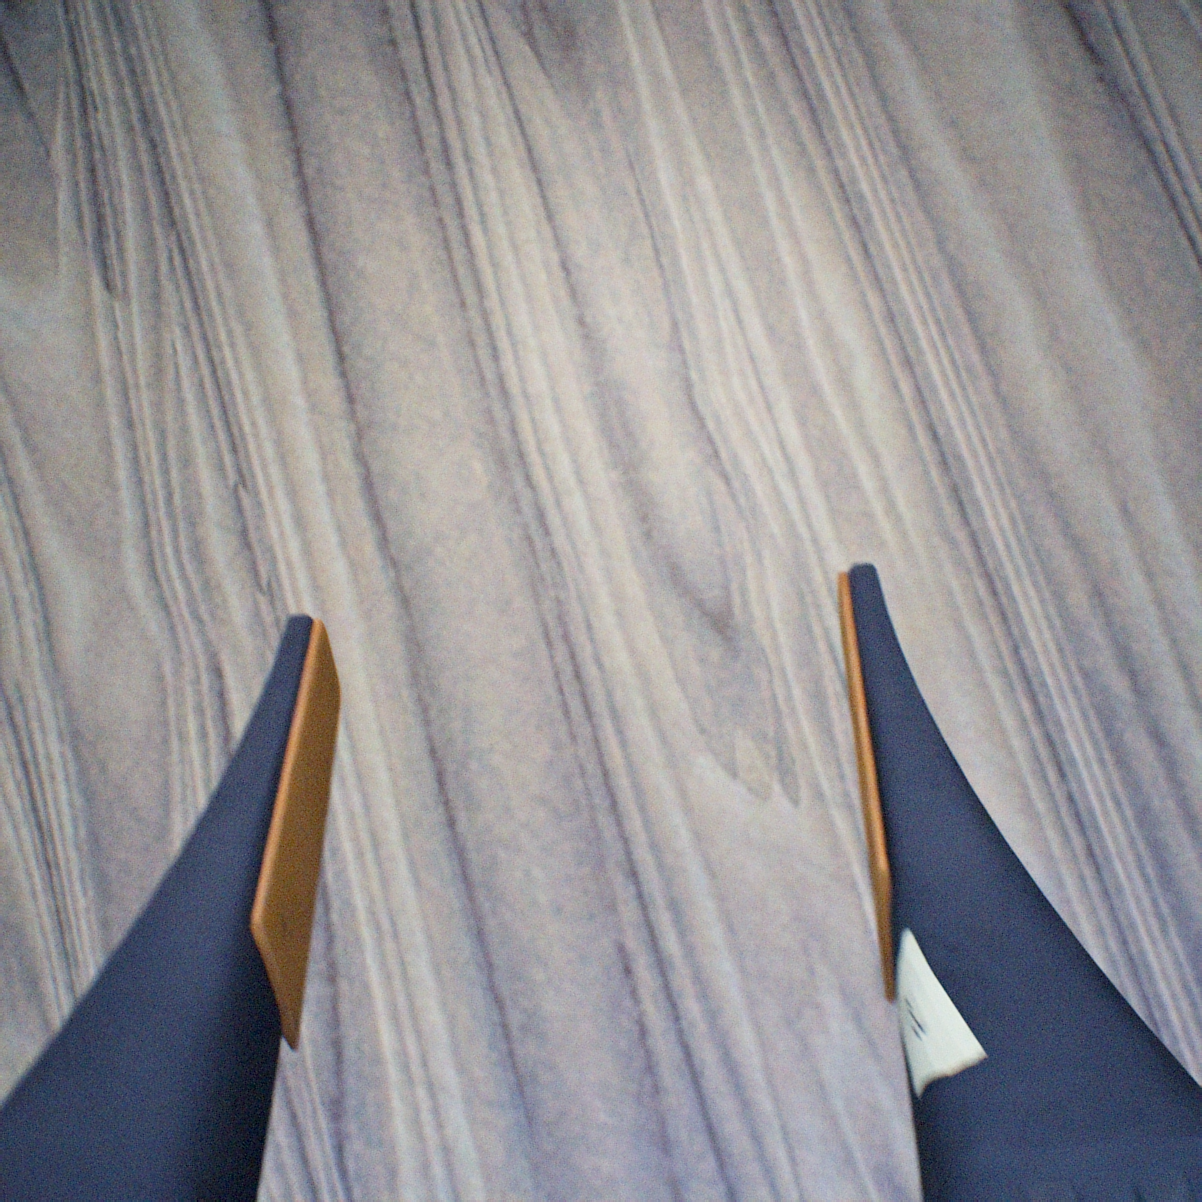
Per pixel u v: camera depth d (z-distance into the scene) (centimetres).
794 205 80.5
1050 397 77.1
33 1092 20.7
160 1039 21.1
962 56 81.9
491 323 80.0
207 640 77.0
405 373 79.7
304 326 80.7
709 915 72.2
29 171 84.0
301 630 26.6
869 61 82.2
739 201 80.8
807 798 73.2
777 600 75.5
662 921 72.2
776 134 81.6
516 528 77.3
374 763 74.9
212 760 75.5
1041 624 74.4
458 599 76.6
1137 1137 18.7
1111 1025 19.9
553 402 78.8
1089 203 79.4
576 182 81.7
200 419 79.8
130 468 79.4
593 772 74.1
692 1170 69.5
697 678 74.9
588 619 75.9
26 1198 19.6
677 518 76.9
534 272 80.6
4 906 74.4
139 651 77.1
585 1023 71.4
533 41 83.8
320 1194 70.3
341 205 82.2
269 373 80.2
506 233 81.2
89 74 85.2
